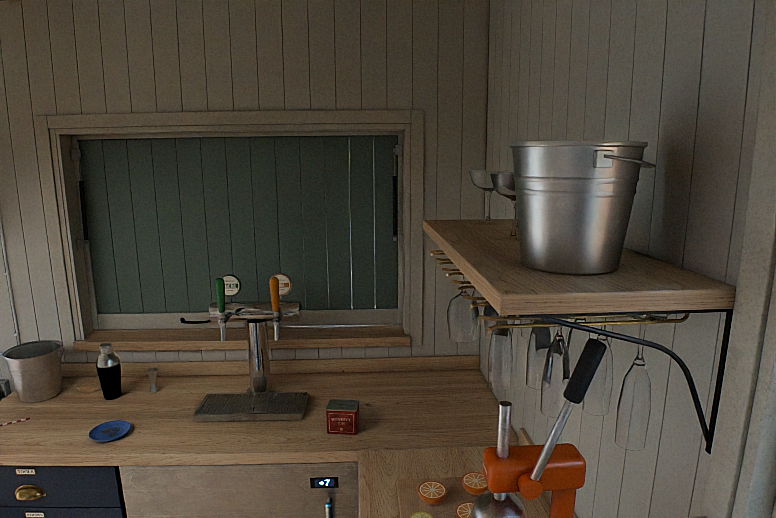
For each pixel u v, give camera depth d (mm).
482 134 1956
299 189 2084
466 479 1302
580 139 1122
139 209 2066
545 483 760
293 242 2126
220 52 1848
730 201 658
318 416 1747
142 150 2020
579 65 1114
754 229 601
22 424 1667
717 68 673
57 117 1851
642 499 878
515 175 765
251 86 1878
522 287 655
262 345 1872
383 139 2060
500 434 765
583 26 1086
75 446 1543
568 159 674
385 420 1718
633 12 882
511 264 796
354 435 1625
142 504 1564
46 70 1826
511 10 1597
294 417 1717
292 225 2112
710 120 693
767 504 623
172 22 1817
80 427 1657
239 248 2120
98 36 1813
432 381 2019
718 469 666
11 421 1684
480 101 1931
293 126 1911
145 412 1767
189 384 1995
